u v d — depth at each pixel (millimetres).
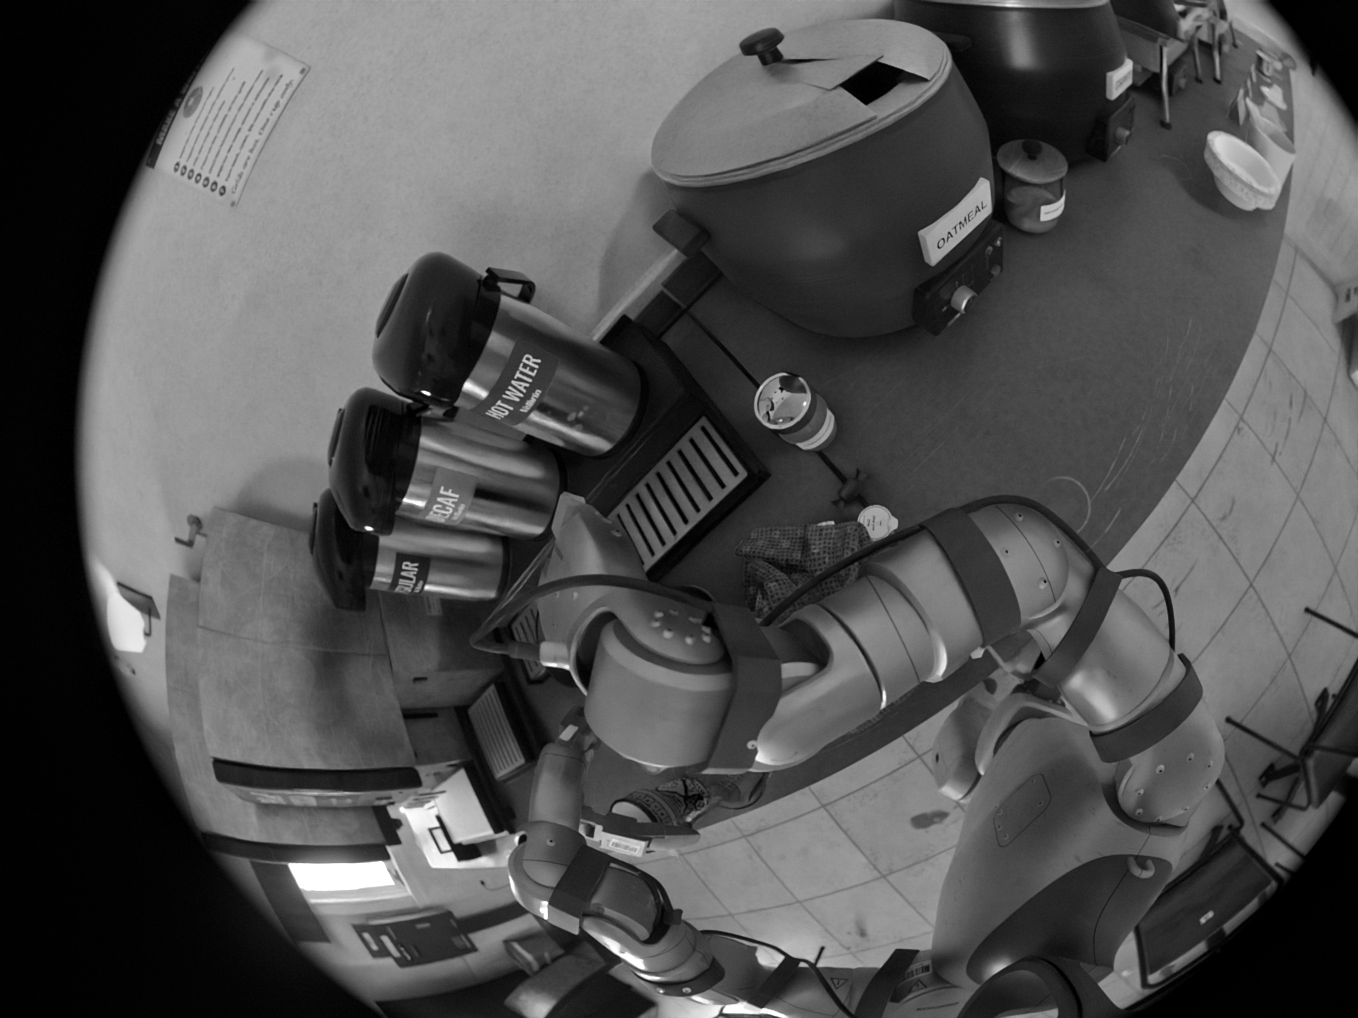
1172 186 315
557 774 226
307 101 127
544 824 181
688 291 651
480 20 202
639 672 118
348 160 224
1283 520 583
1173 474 288
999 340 416
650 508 537
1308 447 540
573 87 336
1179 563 803
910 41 207
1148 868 67
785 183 257
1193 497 821
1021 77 274
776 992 116
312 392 363
